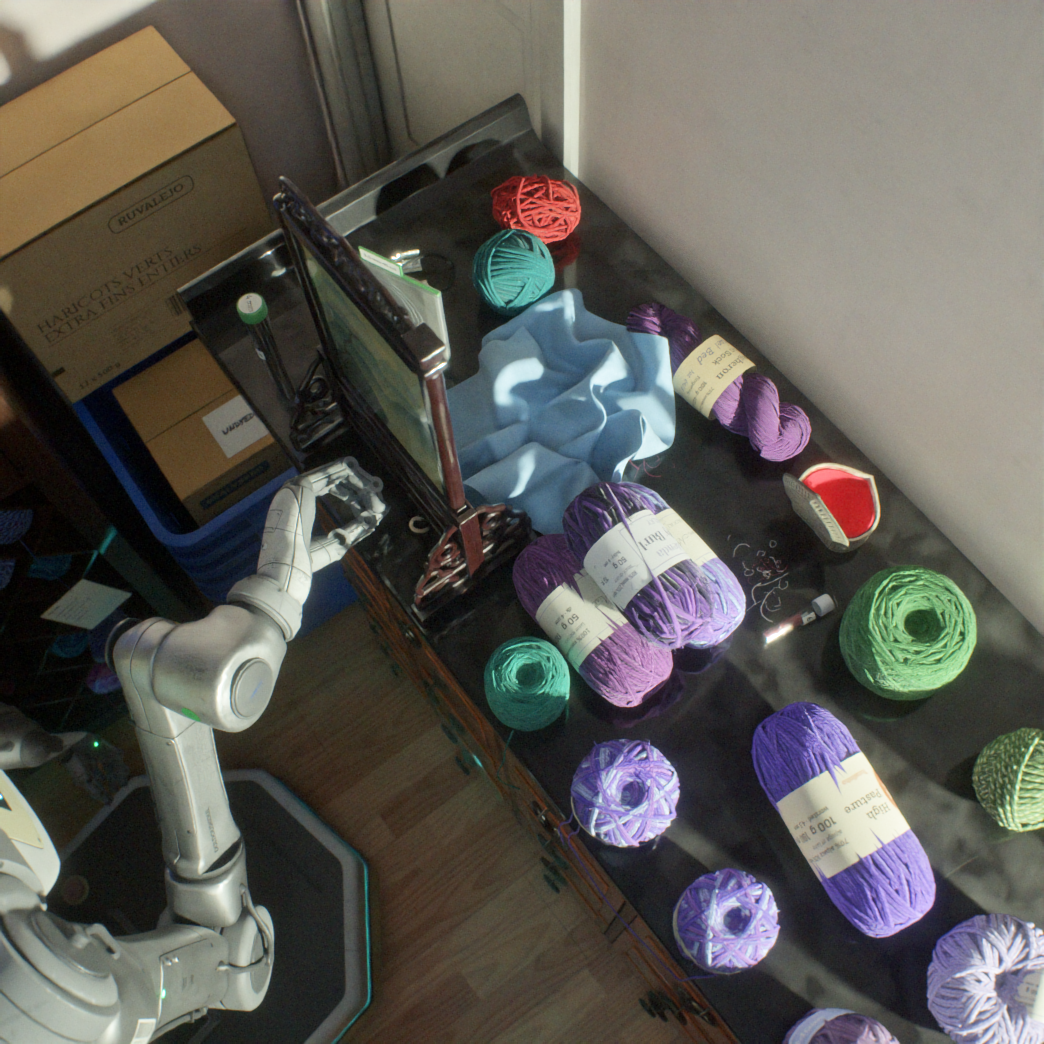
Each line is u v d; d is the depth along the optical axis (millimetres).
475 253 1171
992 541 985
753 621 980
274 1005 1560
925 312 878
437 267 1164
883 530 1016
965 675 952
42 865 804
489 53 1360
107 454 1527
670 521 946
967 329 846
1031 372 811
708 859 889
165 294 1524
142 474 1640
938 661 884
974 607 979
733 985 845
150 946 799
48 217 1310
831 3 755
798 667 960
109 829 1679
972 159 733
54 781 1971
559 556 930
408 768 1971
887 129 788
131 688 865
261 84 1711
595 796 826
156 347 1594
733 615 921
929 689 899
